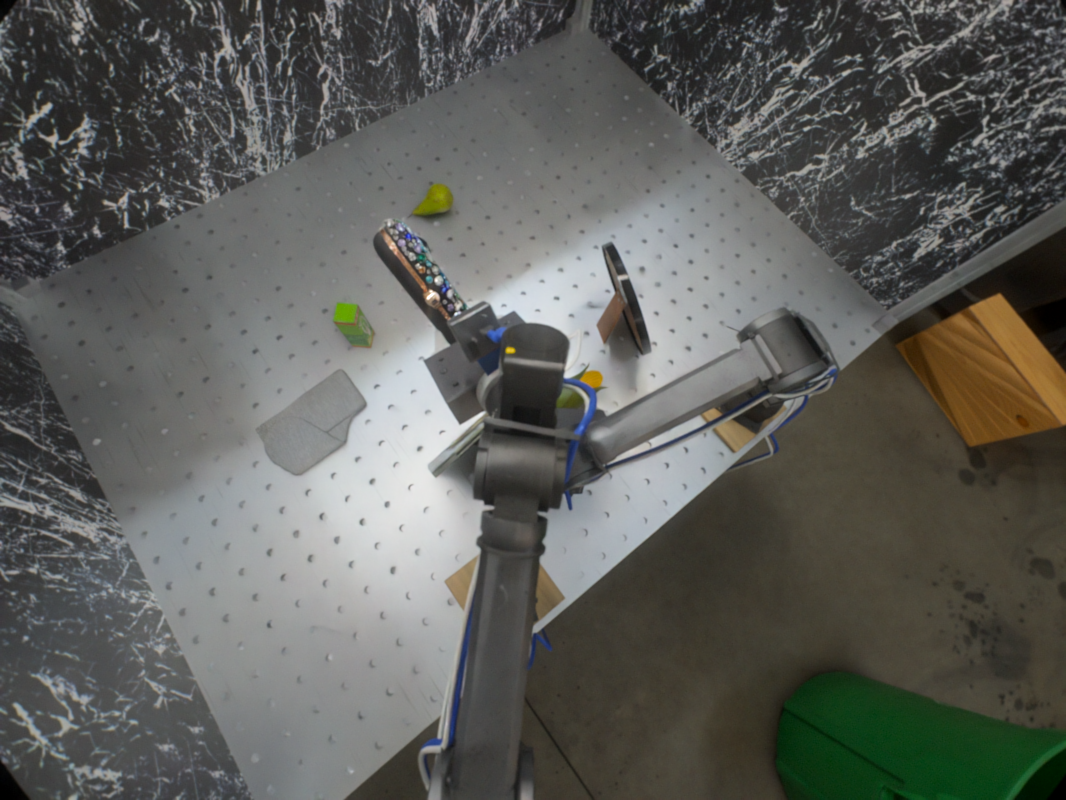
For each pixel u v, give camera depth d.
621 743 1.495
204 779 0.616
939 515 1.800
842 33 0.786
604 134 1.109
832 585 1.692
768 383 0.507
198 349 0.877
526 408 0.388
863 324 0.982
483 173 1.051
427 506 0.811
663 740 1.505
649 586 1.654
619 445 0.546
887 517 1.785
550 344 0.382
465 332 0.414
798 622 1.645
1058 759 1.100
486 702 0.342
